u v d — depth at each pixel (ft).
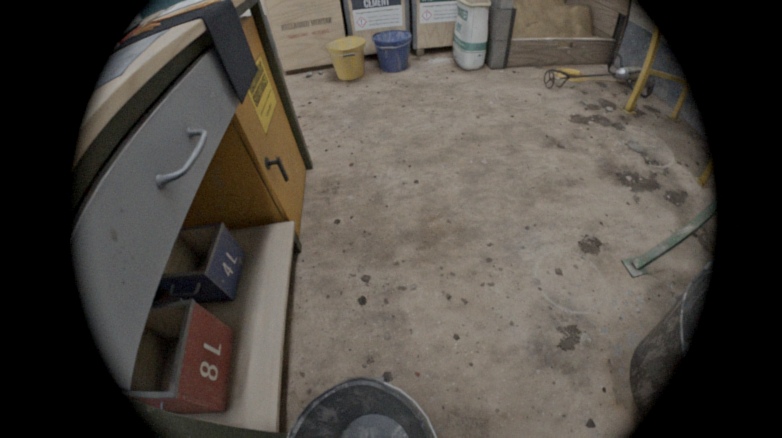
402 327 3.051
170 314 2.121
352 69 7.077
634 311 2.910
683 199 3.922
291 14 6.684
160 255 1.175
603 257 3.408
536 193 4.215
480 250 3.626
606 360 2.619
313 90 7.073
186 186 1.435
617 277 3.209
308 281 3.498
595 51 7.088
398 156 5.027
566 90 6.347
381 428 2.419
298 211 4.046
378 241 3.829
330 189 4.578
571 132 5.207
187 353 1.873
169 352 2.426
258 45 3.188
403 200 4.305
